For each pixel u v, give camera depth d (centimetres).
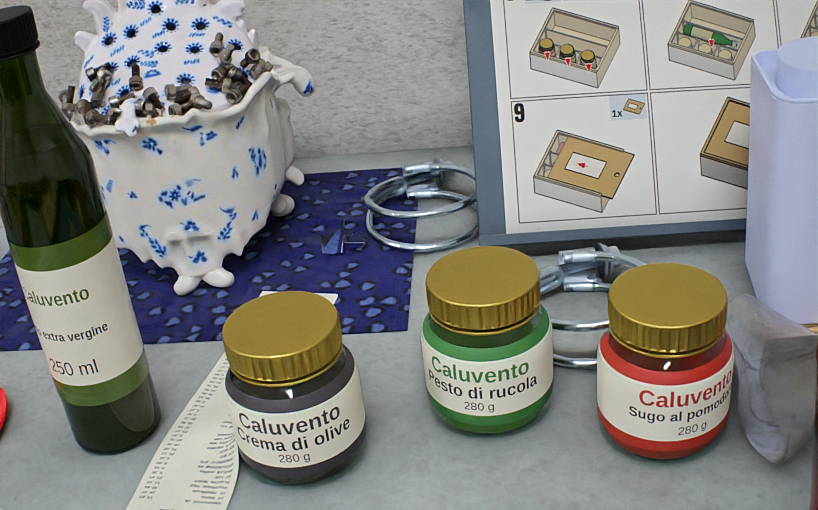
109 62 69.6
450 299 52.3
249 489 53.9
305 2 84.2
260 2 84.4
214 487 54.1
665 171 70.9
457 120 88.7
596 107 71.5
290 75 73.7
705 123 70.7
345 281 71.5
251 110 69.7
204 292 72.2
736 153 70.4
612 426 52.4
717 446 52.6
